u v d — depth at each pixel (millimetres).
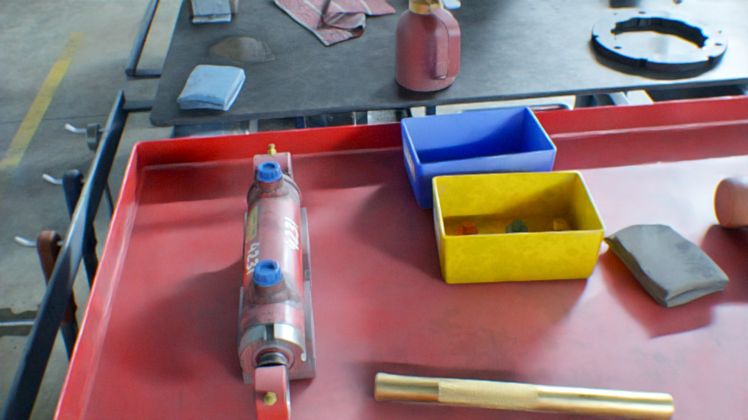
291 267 627
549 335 665
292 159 907
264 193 698
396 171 880
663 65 1040
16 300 2179
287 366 565
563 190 770
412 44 982
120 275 746
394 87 1031
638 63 1055
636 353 645
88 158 2789
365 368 640
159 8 3962
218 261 759
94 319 669
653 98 1477
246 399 617
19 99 3182
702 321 673
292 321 577
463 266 703
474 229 763
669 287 681
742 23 1168
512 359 643
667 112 924
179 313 700
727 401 602
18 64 3460
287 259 632
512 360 643
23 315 2127
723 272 724
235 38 1178
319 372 638
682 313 682
